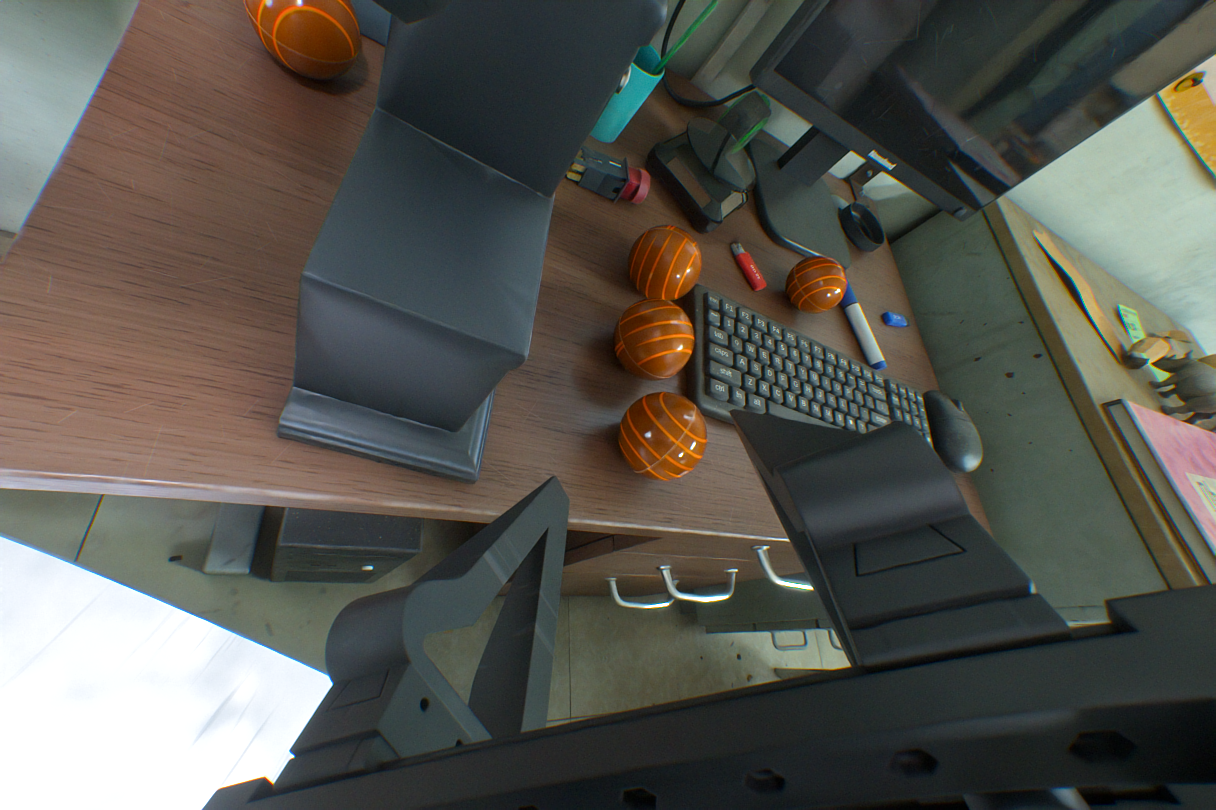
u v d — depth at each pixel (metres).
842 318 0.634
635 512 0.359
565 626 1.084
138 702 0.303
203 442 0.243
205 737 0.311
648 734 0.061
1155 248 1.022
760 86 0.491
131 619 0.313
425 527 1.009
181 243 0.271
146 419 0.235
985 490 0.742
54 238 0.244
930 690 0.052
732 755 0.055
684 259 0.404
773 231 0.606
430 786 0.070
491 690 0.123
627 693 1.101
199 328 0.260
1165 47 0.513
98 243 0.252
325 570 0.746
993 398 0.755
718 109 0.670
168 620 0.321
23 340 0.225
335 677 0.098
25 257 0.236
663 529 0.368
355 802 0.073
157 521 0.805
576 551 0.644
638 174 0.472
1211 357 1.085
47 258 0.240
